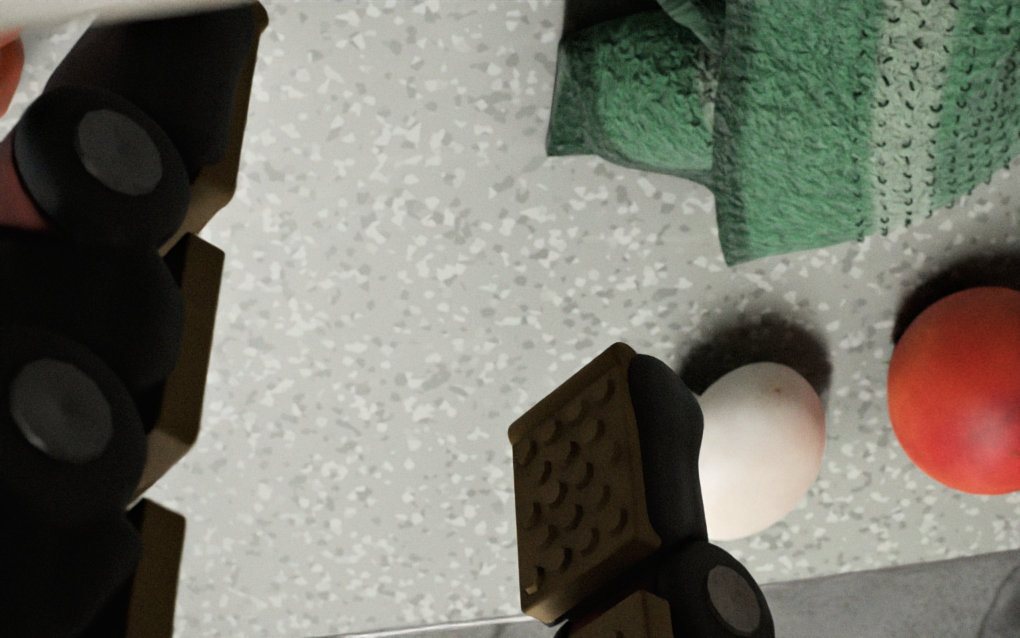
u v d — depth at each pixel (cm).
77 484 11.9
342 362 50.9
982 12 37.1
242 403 51.5
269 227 48.3
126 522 12.0
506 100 46.7
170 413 12.9
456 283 49.7
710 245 49.6
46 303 13.0
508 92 46.5
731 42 40.4
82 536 11.8
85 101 14.0
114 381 12.6
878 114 39.6
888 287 50.8
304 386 51.3
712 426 48.8
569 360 51.4
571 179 48.1
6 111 42.3
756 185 42.4
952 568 181.1
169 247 15.2
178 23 15.4
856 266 50.3
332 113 46.5
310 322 50.1
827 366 52.2
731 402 48.9
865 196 41.7
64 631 11.3
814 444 49.9
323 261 49.0
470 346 50.9
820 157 40.9
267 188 47.6
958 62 38.2
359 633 56.9
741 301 50.7
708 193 48.6
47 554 11.6
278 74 45.8
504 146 47.4
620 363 19.7
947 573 181.4
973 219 49.7
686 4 40.6
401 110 46.6
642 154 45.0
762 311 50.9
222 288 49.3
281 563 54.9
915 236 49.9
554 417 20.2
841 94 39.7
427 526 54.5
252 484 53.1
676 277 50.1
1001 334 47.8
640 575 18.6
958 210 49.5
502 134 47.2
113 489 12.1
